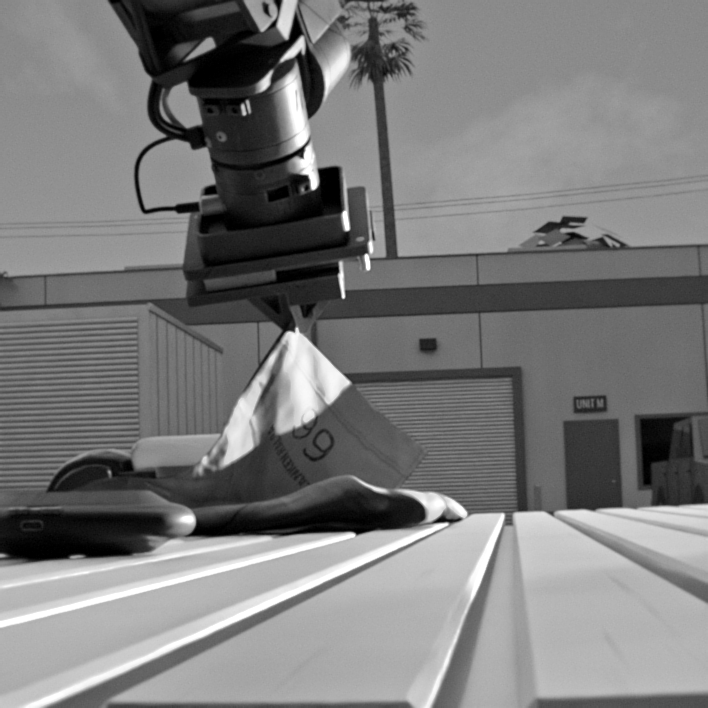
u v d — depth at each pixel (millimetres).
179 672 137
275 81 704
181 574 342
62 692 134
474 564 337
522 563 333
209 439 2230
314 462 830
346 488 722
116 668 153
